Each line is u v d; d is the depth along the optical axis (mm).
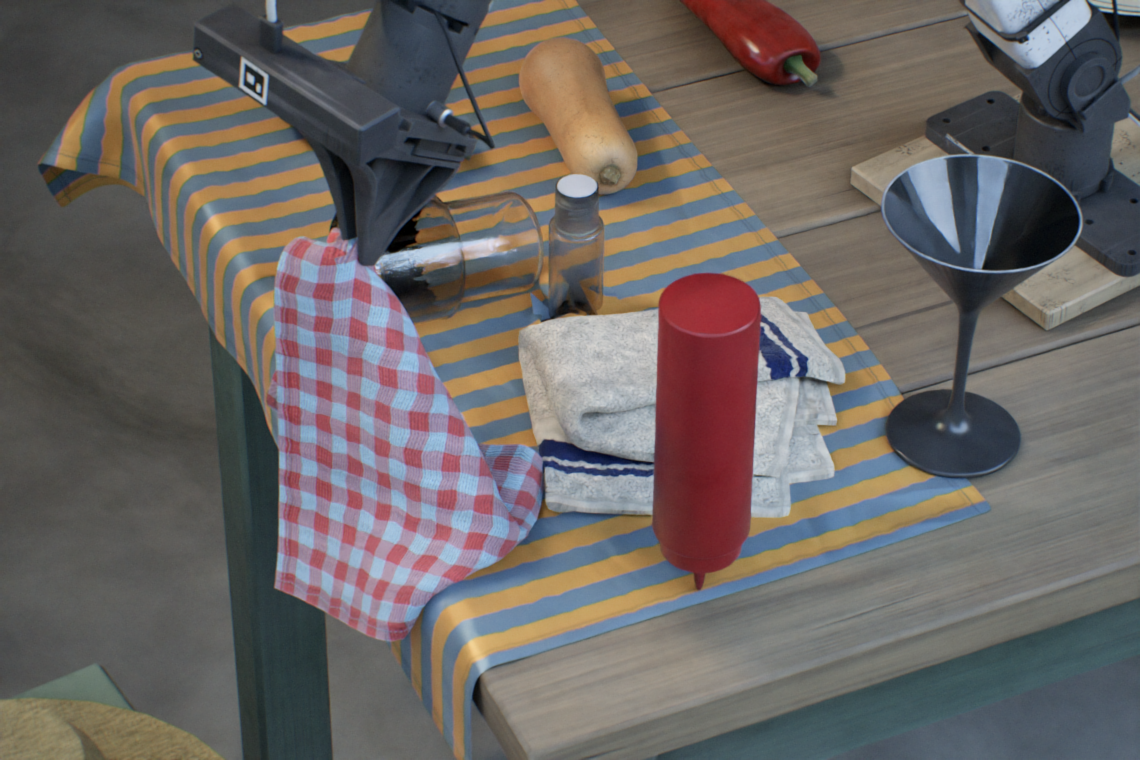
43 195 3388
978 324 2035
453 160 1784
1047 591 1847
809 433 1939
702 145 2179
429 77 1733
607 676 1780
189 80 2220
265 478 2382
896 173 2134
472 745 2783
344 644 2875
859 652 1804
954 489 1909
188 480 3042
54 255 3308
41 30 3632
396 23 1725
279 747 2558
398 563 1843
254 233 2084
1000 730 2815
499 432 1938
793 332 1979
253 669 2505
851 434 1946
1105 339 2027
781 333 1972
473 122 2191
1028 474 1923
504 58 2253
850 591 1839
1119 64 2039
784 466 1909
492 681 1775
